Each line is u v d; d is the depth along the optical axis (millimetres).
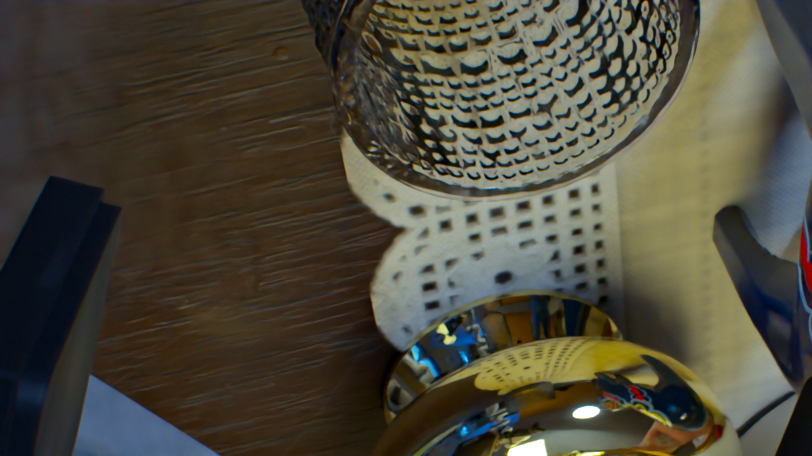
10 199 404
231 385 461
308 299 449
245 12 388
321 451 487
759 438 515
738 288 459
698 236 471
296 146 416
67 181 179
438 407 426
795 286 432
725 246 462
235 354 454
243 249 432
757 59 436
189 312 441
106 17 379
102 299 184
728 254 461
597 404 422
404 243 444
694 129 445
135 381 451
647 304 483
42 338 156
